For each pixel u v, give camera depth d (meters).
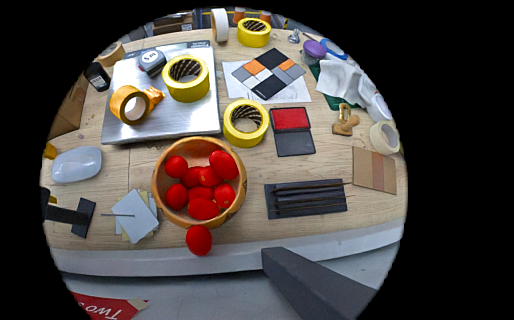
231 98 0.459
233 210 0.300
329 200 0.375
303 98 0.460
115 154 0.430
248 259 0.281
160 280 0.317
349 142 0.438
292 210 0.395
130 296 0.241
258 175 0.420
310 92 0.465
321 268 0.150
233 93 0.460
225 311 0.193
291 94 0.461
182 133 0.388
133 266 0.278
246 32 0.447
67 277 0.298
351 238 0.288
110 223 0.398
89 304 0.190
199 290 0.262
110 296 0.236
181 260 0.281
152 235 0.394
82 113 0.455
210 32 0.510
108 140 0.384
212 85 0.409
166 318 0.181
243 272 0.336
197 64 0.371
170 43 0.501
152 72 0.398
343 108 0.454
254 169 0.423
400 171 0.424
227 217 0.300
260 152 0.431
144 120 0.392
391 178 0.416
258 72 0.473
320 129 0.443
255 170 0.422
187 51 0.432
